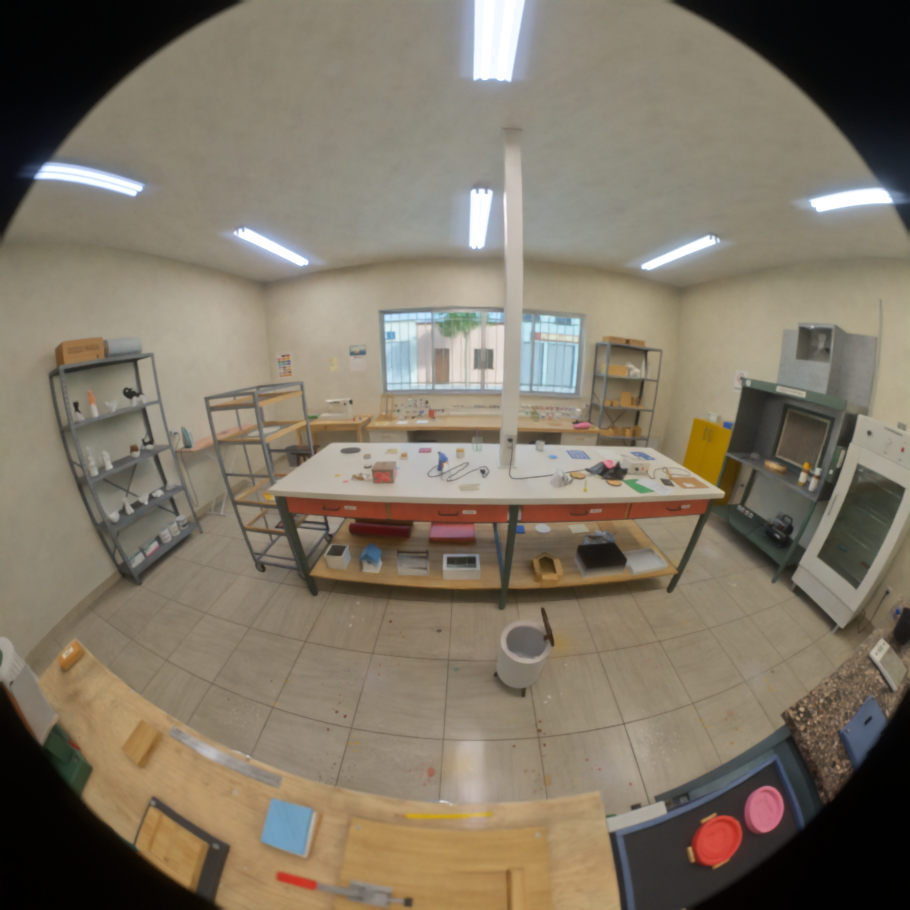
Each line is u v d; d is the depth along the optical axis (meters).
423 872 0.162
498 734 0.954
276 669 1.174
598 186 1.398
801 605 1.163
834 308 1.019
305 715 0.968
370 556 1.697
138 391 1.711
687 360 3.314
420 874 0.158
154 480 1.955
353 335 3.665
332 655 1.326
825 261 0.938
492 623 1.601
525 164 1.288
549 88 0.633
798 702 0.254
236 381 3.134
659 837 0.175
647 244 2.142
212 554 2.000
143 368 1.738
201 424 2.590
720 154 0.668
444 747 0.900
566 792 0.665
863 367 0.850
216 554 2.009
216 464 2.857
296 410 4.090
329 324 3.605
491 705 1.098
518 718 1.023
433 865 0.175
